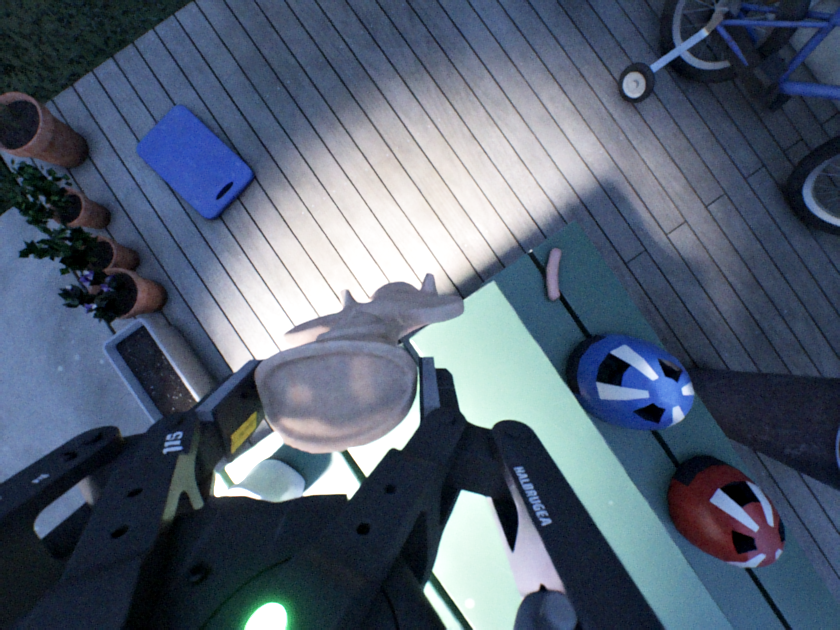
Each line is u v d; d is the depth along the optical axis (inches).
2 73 43.90
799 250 43.96
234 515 2.43
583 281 26.85
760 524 21.75
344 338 4.18
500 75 44.27
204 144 42.93
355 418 4.28
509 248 43.88
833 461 24.67
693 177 44.10
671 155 44.16
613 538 15.21
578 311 26.81
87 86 44.17
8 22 44.28
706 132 44.21
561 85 44.28
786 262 43.94
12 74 44.16
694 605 15.16
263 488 12.94
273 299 43.74
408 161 44.06
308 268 43.81
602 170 44.10
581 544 2.16
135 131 44.08
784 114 44.26
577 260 26.88
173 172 42.86
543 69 44.31
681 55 42.35
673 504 26.05
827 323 43.81
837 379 27.52
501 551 15.19
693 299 43.84
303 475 15.23
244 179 42.86
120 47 44.24
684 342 43.75
